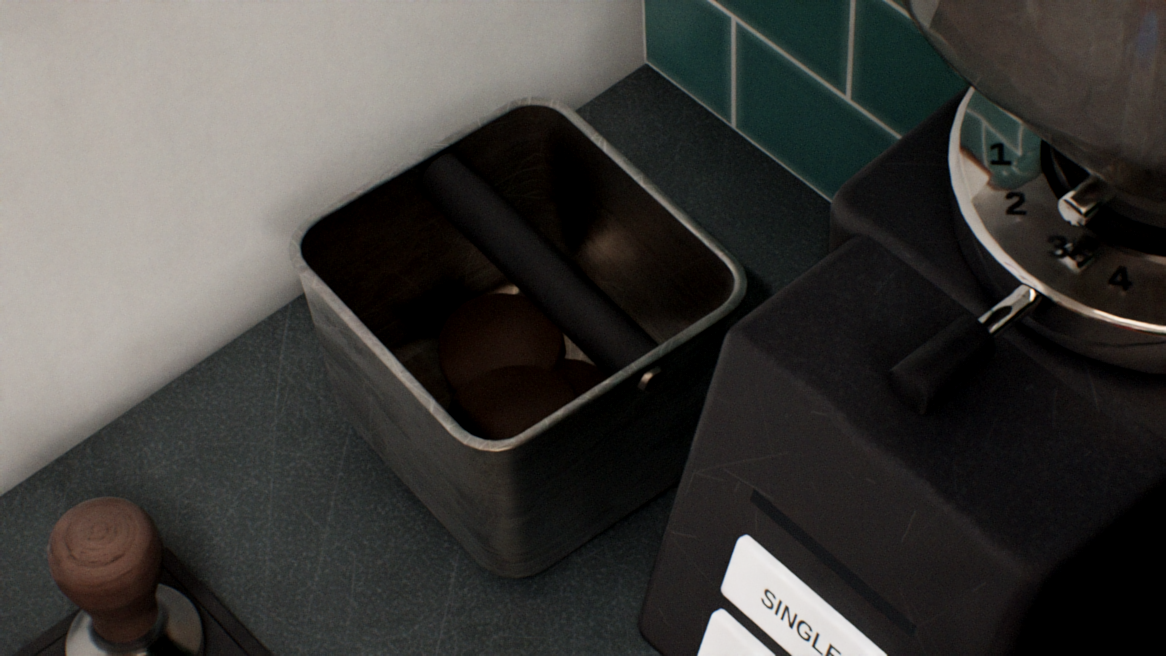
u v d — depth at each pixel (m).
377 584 1.119
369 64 1.180
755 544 0.754
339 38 1.155
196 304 1.195
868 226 0.758
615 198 1.134
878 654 0.728
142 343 1.184
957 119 0.750
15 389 1.142
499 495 1.053
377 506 1.145
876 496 0.713
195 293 1.189
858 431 0.713
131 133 1.098
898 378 0.702
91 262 1.128
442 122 1.243
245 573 1.126
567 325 1.073
